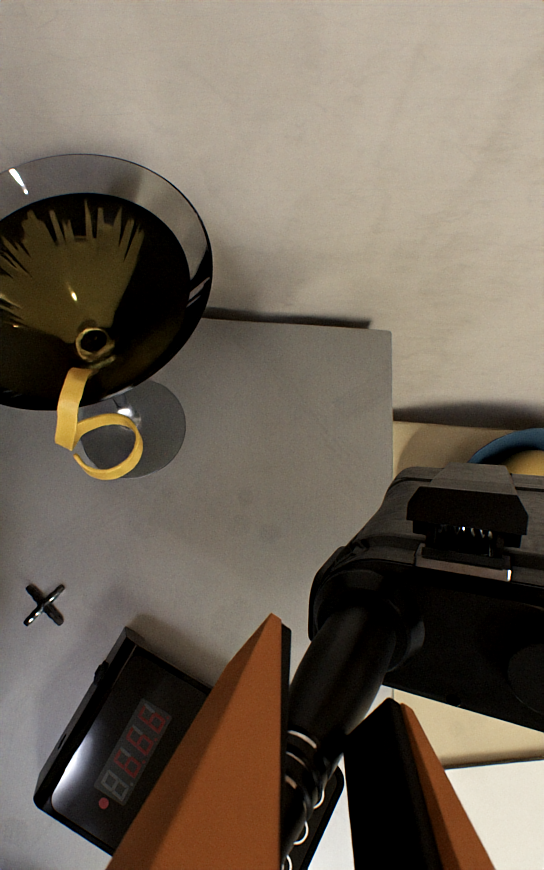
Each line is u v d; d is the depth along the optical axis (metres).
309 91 0.220
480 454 0.447
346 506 0.326
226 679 0.057
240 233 0.309
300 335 0.363
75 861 0.278
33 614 0.311
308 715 0.065
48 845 0.280
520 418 0.521
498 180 0.253
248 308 0.385
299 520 0.325
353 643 0.080
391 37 0.197
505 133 0.229
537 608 0.083
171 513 0.331
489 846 0.394
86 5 0.197
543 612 0.082
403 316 0.373
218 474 0.337
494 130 0.229
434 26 0.192
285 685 0.054
